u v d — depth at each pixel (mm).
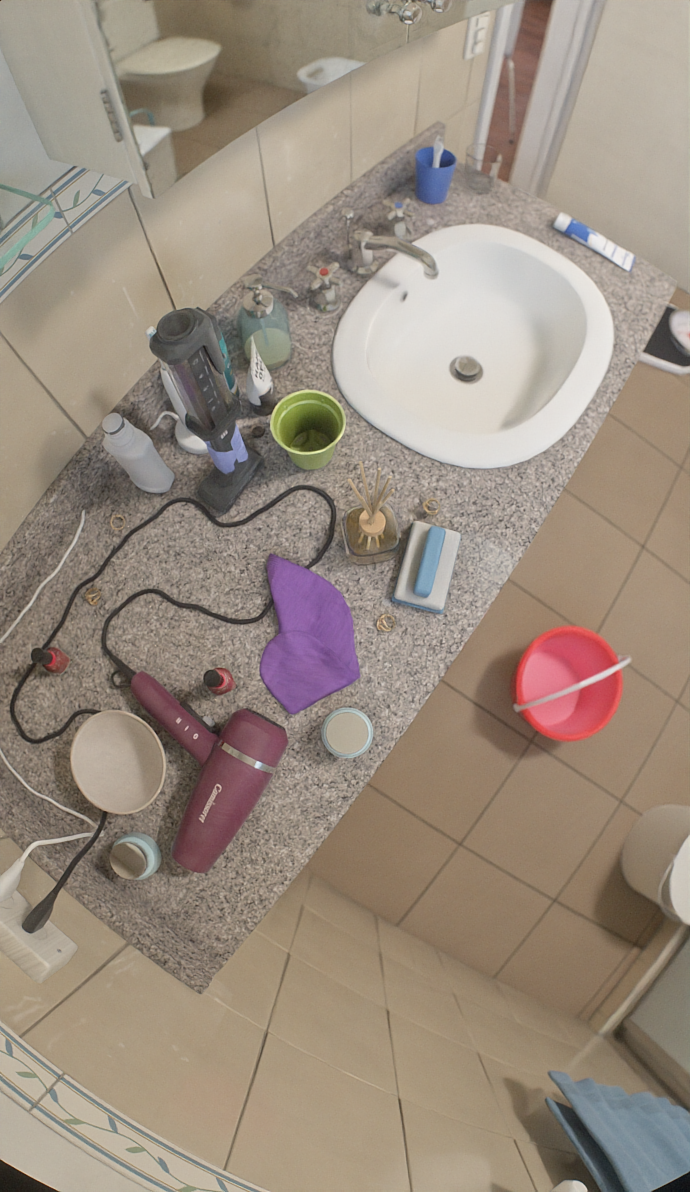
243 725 677
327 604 782
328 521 811
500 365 1020
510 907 1446
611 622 1632
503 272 987
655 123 1329
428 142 924
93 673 761
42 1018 367
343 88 651
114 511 814
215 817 651
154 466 744
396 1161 404
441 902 1452
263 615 775
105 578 791
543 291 971
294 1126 408
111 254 565
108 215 517
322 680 751
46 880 602
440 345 1027
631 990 1285
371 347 917
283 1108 434
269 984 722
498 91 2263
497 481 826
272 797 727
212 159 579
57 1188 180
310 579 788
